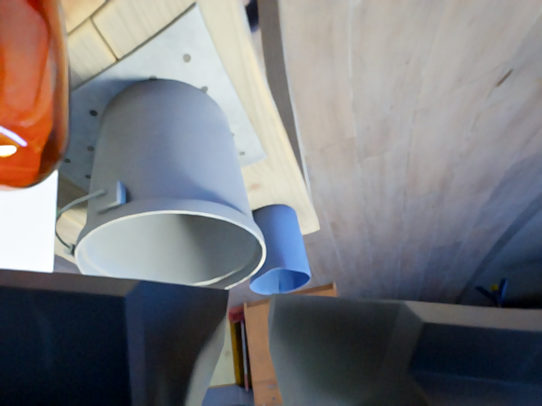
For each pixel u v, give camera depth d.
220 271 0.516
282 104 0.803
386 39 1.041
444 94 1.235
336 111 1.232
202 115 0.389
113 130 0.383
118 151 0.366
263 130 0.483
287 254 0.617
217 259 0.520
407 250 2.401
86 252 0.413
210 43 0.364
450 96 1.248
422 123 1.329
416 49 1.084
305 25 0.971
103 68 0.384
